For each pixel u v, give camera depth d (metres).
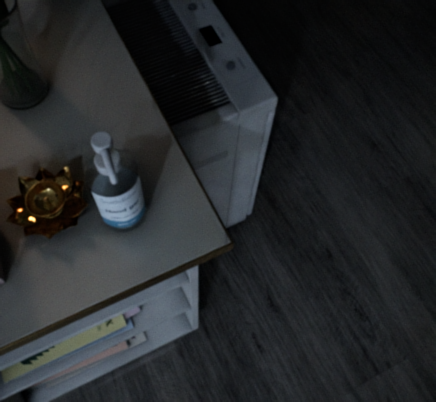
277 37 1.971
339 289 1.514
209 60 1.091
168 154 0.805
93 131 0.821
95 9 0.946
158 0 1.175
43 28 0.921
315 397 1.374
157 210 0.759
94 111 0.839
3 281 0.696
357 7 2.057
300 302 1.493
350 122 1.795
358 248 1.576
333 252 1.568
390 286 1.522
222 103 1.047
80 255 0.724
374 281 1.528
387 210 1.639
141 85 0.867
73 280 0.707
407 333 1.459
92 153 0.802
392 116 1.811
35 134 0.816
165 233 0.743
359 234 1.598
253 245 1.572
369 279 1.531
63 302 0.692
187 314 1.308
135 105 0.847
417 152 1.744
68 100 0.848
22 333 0.672
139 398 1.362
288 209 1.632
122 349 1.308
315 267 1.544
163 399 1.362
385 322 1.472
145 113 0.840
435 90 1.871
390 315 1.482
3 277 0.700
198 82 1.068
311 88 1.860
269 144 1.744
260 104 1.043
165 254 0.728
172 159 0.801
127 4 1.166
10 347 0.673
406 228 1.611
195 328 1.358
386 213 1.634
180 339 1.435
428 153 1.743
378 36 1.987
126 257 0.724
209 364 1.406
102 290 0.701
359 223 1.615
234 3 2.050
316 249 1.571
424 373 1.410
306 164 1.711
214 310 1.476
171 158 0.802
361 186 1.677
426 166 1.719
